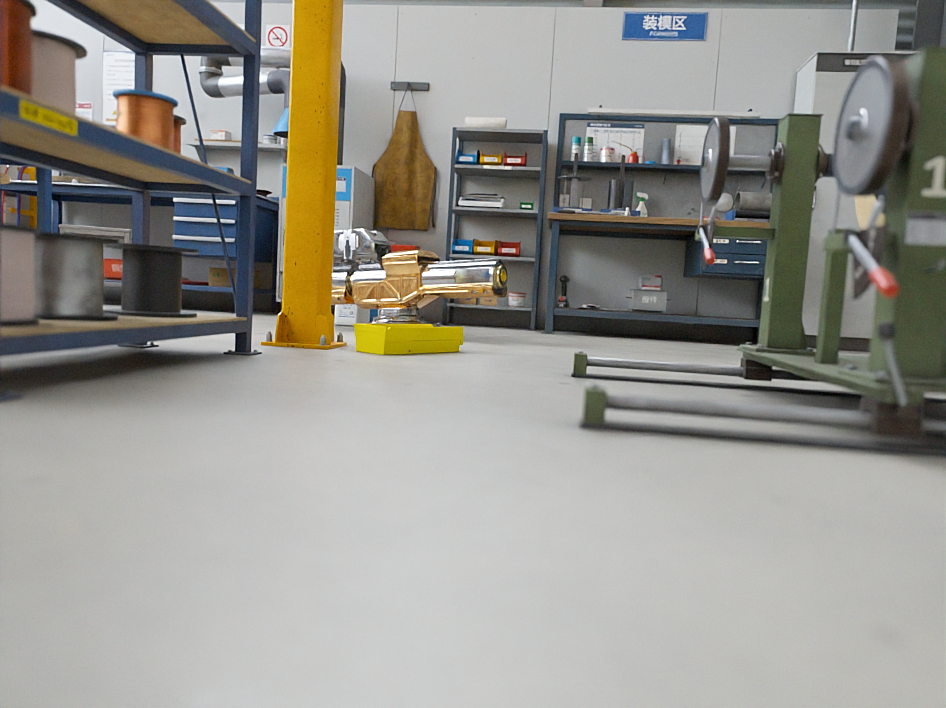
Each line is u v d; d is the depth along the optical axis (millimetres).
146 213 2325
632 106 5326
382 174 5553
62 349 1445
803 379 2138
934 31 5051
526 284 5517
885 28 5083
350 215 5033
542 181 5082
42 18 5827
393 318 3762
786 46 5169
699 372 2173
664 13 5248
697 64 5250
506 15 5387
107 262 5351
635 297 4857
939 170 1266
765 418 1306
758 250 4604
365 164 5599
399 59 5507
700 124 5240
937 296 1282
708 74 5246
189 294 5851
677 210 5304
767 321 2061
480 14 5410
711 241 1948
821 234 4819
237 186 2162
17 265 1427
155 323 1771
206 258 5416
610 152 5205
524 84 5408
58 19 5812
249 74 2233
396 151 5514
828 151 4776
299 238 2679
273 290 5598
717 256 4637
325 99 2630
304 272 2686
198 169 1927
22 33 1379
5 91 1259
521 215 5302
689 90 5270
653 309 4848
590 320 5478
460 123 5487
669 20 5247
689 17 5229
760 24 5179
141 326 1712
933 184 1269
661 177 5300
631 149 5226
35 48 1571
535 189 5456
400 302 3779
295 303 2699
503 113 5443
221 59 5299
